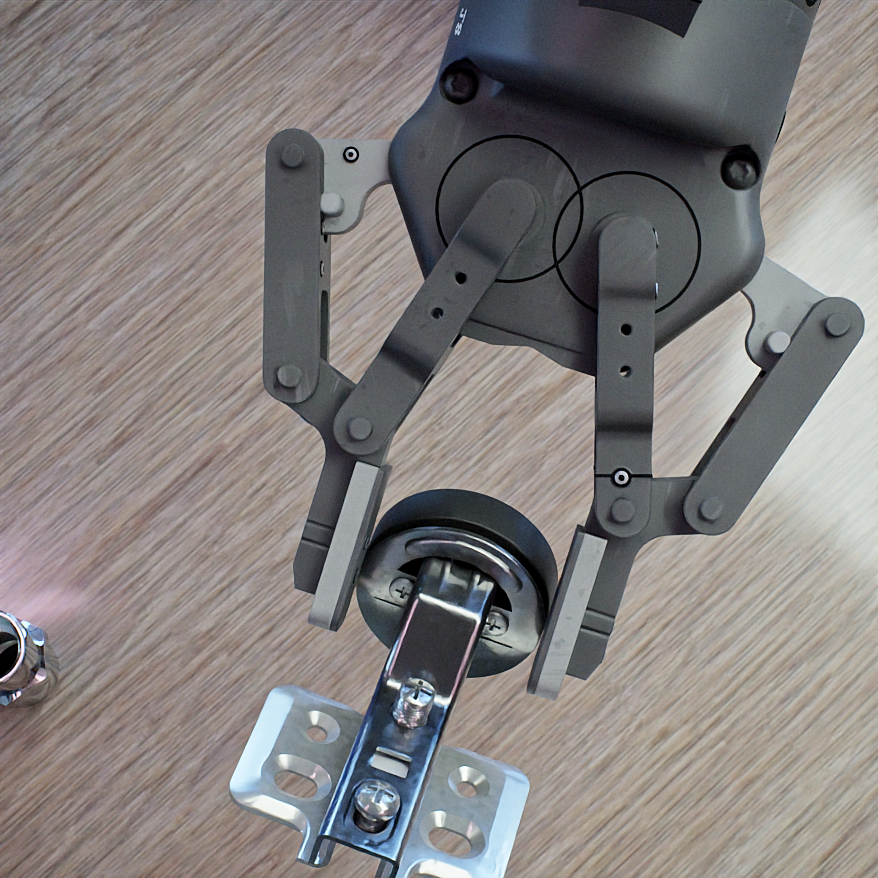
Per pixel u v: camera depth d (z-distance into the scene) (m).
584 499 0.744
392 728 0.470
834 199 0.769
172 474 0.748
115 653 0.733
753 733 0.723
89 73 0.786
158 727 0.727
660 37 0.442
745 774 0.720
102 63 0.787
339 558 0.475
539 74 0.447
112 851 0.717
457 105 0.470
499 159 0.470
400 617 0.502
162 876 0.715
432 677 0.480
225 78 0.784
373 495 0.474
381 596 0.500
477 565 0.486
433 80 0.783
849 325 0.467
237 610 0.736
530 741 0.724
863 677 0.727
